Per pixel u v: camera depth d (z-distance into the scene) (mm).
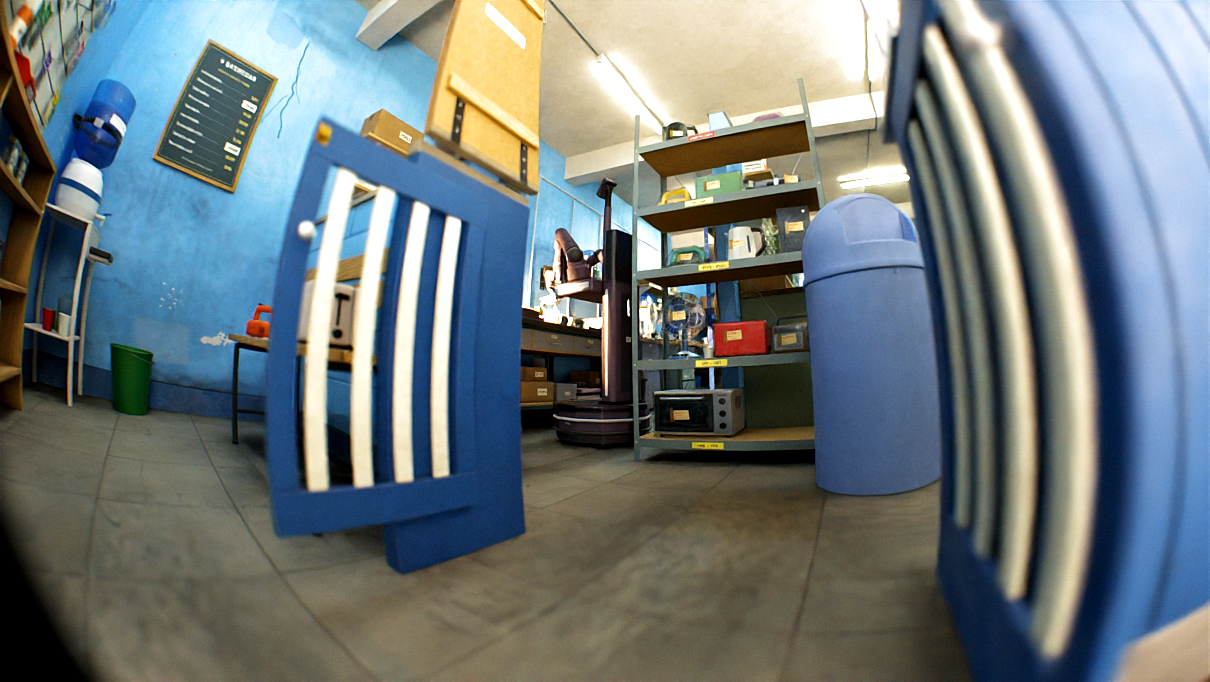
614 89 3538
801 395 2116
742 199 2088
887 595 506
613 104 3754
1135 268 121
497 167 980
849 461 1143
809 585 597
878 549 698
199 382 1047
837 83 3480
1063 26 268
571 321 3263
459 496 689
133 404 571
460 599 492
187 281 1072
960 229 390
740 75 3410
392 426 617
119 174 674
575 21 2716
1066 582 132
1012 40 188
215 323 1206
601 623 490
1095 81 247
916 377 1150
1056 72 155
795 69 3320
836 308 1300
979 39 193
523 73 1193
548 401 2791
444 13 2423
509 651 376
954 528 382
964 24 198
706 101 3771
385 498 532
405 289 687
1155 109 215
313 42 1805
